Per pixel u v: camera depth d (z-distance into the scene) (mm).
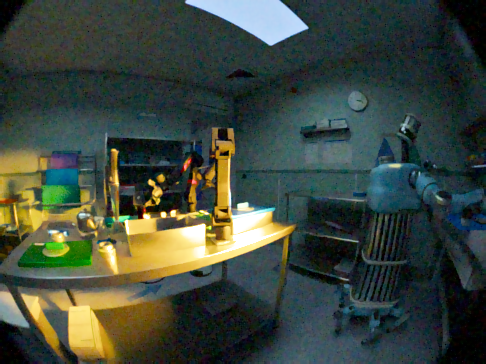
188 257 541
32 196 1225
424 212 1042
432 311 374
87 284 301
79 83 1595
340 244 1903
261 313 955
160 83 2444
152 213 2164
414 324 412
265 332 923
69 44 919
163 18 1129
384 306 617
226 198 687
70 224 654
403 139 700
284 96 2550
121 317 736
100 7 662
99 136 1945
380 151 1452
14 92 732
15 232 727
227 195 686
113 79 1957
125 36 1238
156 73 2238
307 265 1681
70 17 551
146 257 504
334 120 1856
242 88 2980
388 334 499
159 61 1930
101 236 609
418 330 326
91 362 269
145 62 1887
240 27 1381
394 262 650
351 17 894
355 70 1587
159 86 2471
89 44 1108
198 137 4763
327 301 1165
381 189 726
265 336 881
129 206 2280
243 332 777
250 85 2875
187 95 2738
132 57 1685
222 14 1174
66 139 1600
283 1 951
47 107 1296
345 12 860
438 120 825
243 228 816
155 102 2462
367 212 1647
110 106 2001
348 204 1854
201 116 3017
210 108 2935
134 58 1720
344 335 704
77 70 1484
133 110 2246
